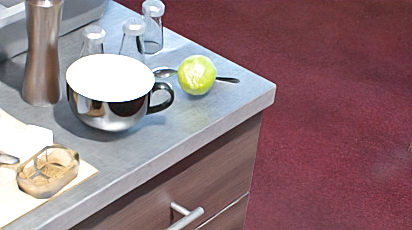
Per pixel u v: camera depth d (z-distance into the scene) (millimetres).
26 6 1434
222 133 1561
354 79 3430
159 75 1602
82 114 1432
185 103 1558
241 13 3715
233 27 3626
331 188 2934
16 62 1600
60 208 1330
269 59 3475
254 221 2779
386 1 3915
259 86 1620
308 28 3678
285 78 3388
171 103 1475
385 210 2879
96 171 1395
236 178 1684
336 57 3534
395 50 3618
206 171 1595
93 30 1541
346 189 2938
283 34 3624
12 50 1592
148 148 1456
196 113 1540
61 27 1658
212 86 1605
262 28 3642
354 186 2953
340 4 3855
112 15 1752
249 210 2814
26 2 1430
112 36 1695
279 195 2882
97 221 1416
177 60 1656
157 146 1462
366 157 3075
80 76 1494
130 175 1411
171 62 1649
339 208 2864
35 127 1447
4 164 1386
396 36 3701
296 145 3087
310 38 3621
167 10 3674
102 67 1509
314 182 2948
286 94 3310
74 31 1695
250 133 1654
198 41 3521
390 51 3608
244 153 1668
